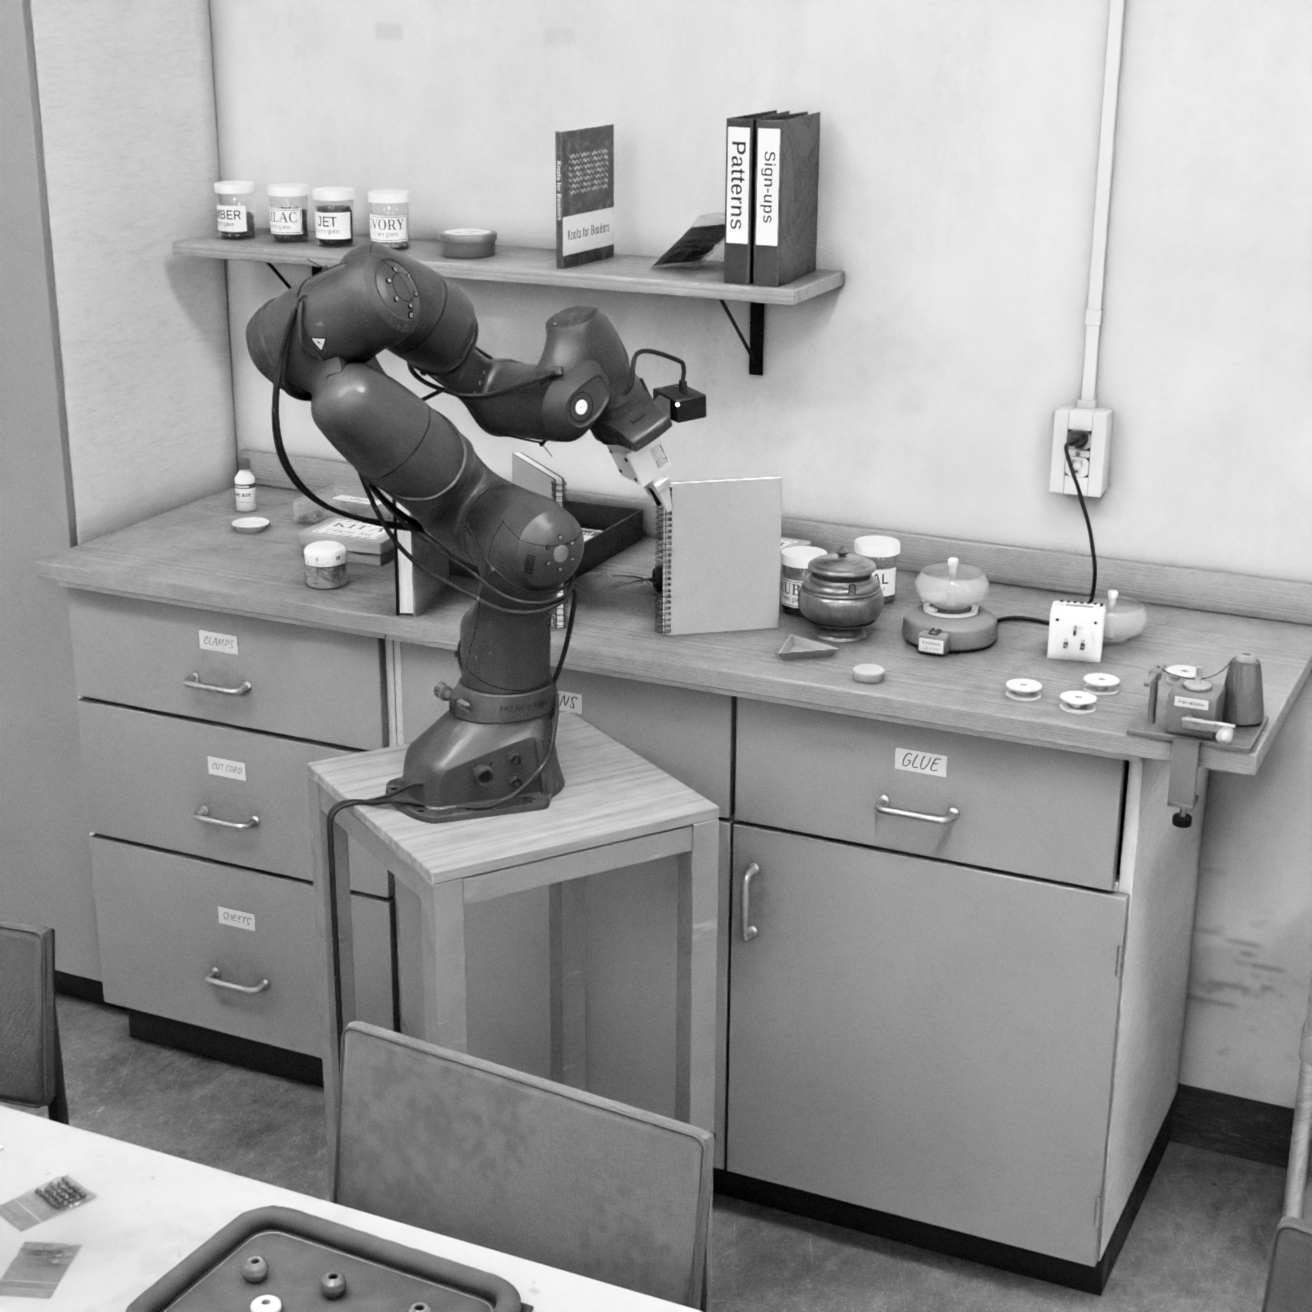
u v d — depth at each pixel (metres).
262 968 3.354
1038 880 2.729
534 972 3.120
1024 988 2.778
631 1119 1.852
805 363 3.211
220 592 3.120
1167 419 2.999
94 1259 1.780
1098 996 2.735
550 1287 1.747
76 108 3.219
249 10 3.446
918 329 3.118
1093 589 2.935
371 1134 2.002
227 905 3.346
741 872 2.913
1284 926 3.149
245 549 3.322
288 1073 3.491
